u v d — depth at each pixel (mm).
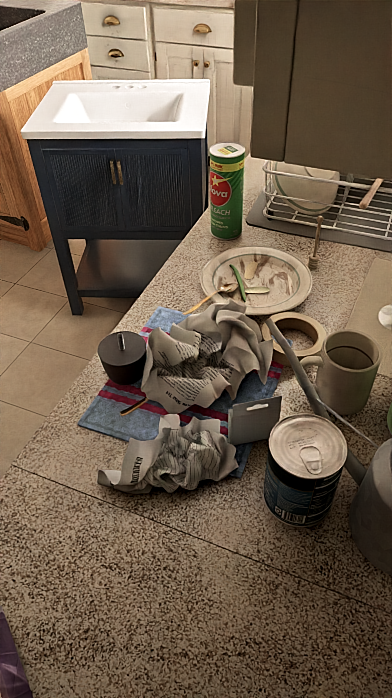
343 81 240
